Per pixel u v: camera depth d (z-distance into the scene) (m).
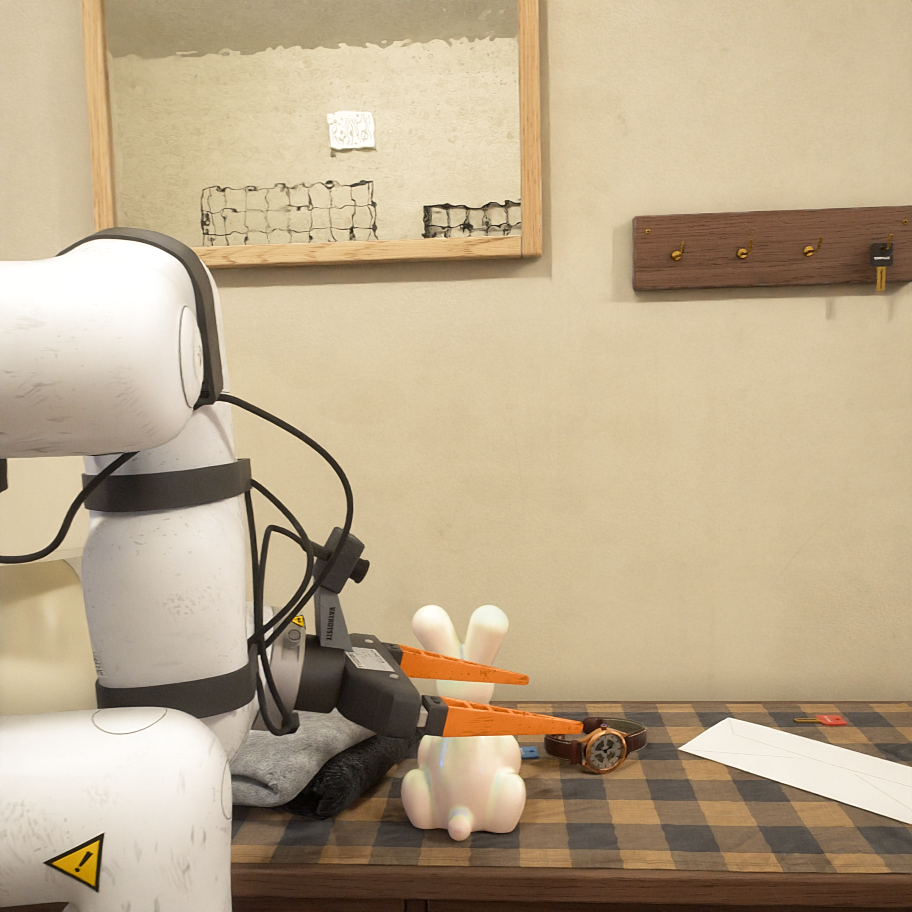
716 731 0.850
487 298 0.937
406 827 0.685
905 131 0.893
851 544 0.935
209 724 0.443
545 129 0.917
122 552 0.402
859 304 0.912
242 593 0.439
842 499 0.931
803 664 0.950
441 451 0.956
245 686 0.443
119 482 0.410
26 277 0.316
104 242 0.367
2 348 0.304
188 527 0.414
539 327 0.936
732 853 0.636
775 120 0.901
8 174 0.960
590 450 0.945
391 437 0.958
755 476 0.935
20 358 0.305
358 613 0.979
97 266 0.327
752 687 0.956
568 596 0.961
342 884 0.627
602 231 0.923
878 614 0.940
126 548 0.402
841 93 0.894
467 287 0.938
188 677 0.426
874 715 0.885
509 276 0.933
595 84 0.910
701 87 0.903
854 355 0.917
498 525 0.959
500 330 0.939
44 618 0.792
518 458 0.951
